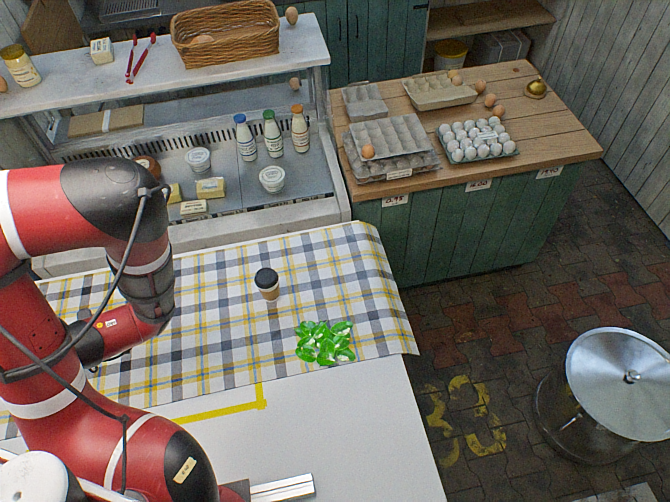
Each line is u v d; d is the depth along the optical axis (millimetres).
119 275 507
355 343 1186
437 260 2068
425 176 1584
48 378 600
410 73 2962
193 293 1304
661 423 1464
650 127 2367
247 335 1216
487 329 2158
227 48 1363
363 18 2608
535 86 1795
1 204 470
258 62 1403
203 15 1474
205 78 1377
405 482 984
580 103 2875
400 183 1569
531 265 2362
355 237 1394
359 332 1205
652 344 1626
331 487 985
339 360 1160
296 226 1631
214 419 1087
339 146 1701
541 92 1798
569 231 2483
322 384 1125
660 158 2341
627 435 1446
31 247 498
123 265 508
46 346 585
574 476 1760
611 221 2509
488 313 2207
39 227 488
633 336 1653
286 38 1482
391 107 1830
